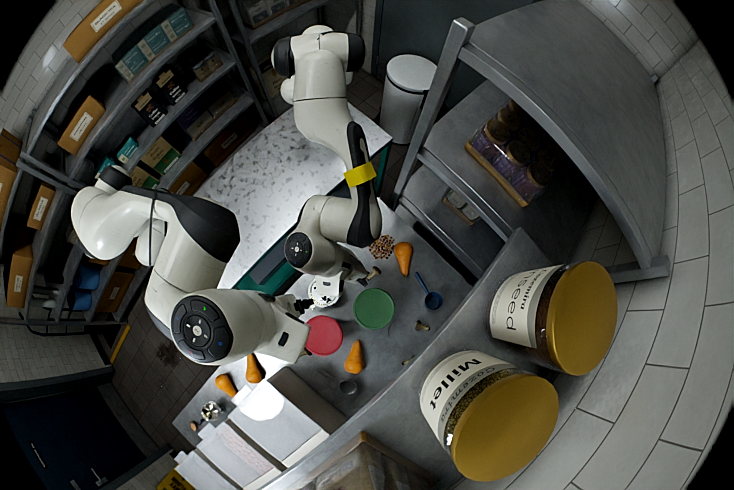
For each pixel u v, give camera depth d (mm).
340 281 665
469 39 297
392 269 1016
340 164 1111
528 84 299
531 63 309
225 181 1087
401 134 1912
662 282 243
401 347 974
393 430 410
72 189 681
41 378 598
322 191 1091
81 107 517
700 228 163
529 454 222
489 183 654
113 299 1518
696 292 144
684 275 187
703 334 98
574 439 237
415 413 416
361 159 505
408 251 963
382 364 963
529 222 643
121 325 1753
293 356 371
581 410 271
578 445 220
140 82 711
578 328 247
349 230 551
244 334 257
